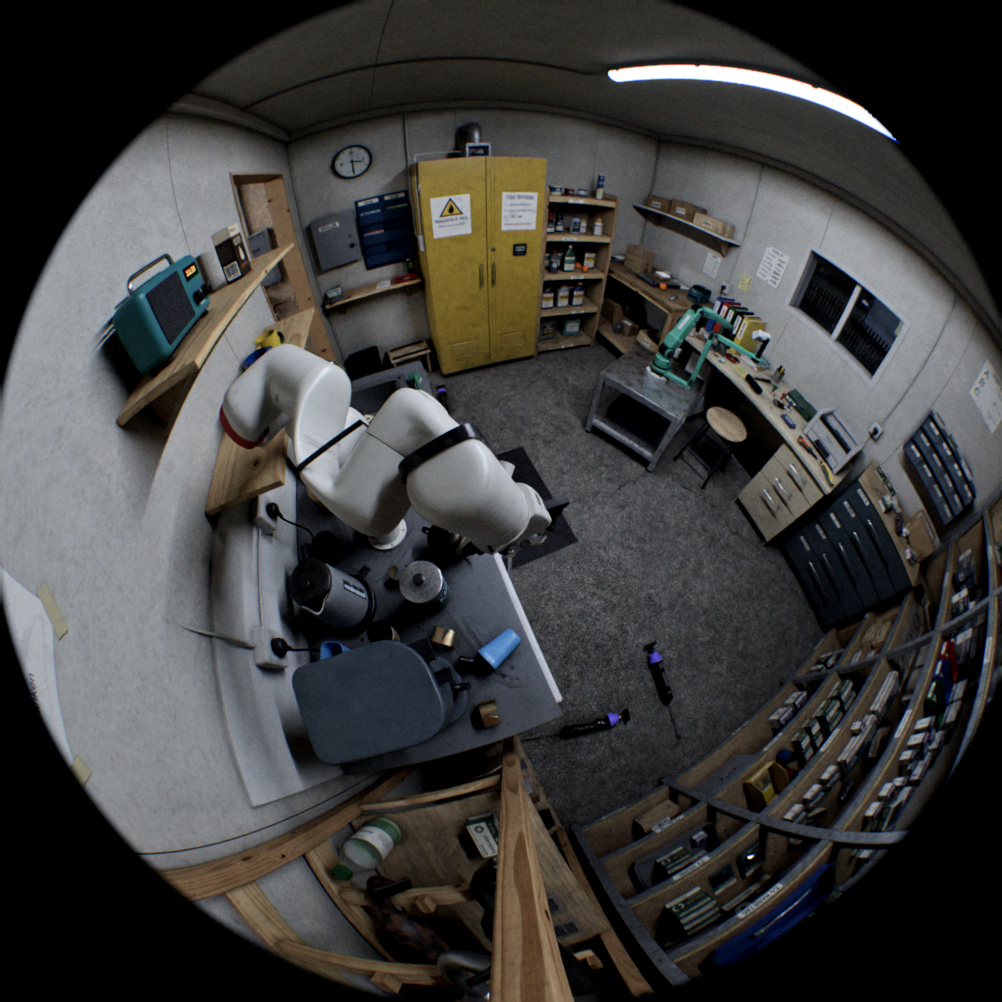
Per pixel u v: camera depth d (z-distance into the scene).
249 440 0.344
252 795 0.238
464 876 0.355
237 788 0.226
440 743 0.621
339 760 0.352
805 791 0.418
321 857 0.237
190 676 0.282
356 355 2.523
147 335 0.214
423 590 0.714
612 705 1.392
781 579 1.732
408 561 0.885
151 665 0.206
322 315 1.959
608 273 2.428
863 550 1.094
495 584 0.857
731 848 0.372
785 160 0.657
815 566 1.515
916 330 0.559
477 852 0.403
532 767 1.161
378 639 0.666
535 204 1.640
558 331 3.050
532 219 1.739
